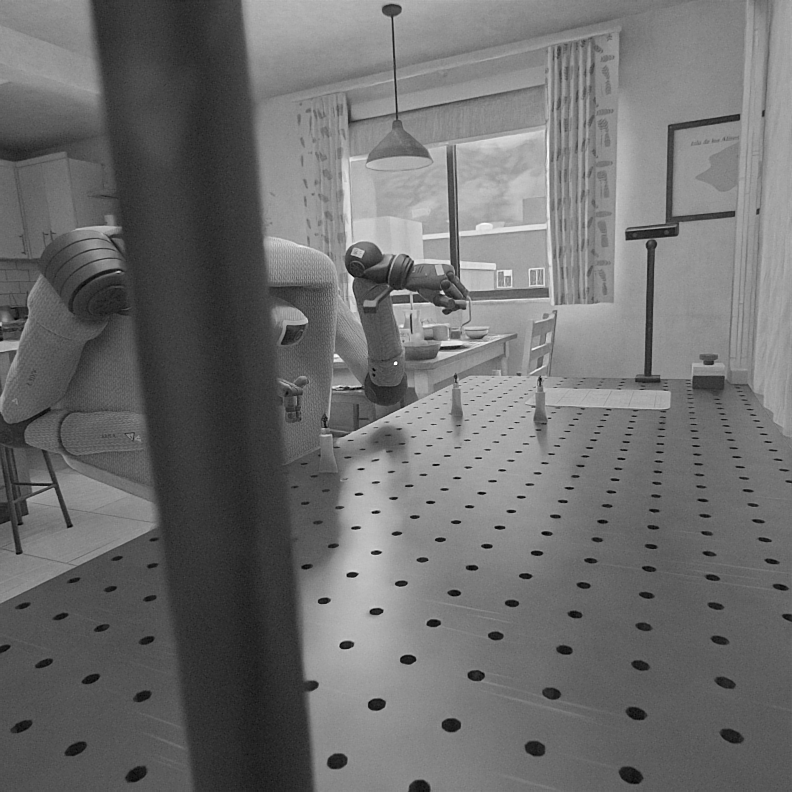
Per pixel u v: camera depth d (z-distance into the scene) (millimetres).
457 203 3734
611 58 3046
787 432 961
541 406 1136
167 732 371
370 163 3067
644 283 3295
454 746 348
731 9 2901
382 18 2970
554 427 1101
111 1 63
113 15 63
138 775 347
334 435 4353
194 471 72
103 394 955
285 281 1007
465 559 586
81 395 981
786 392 962
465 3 2857
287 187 4143
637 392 1385
